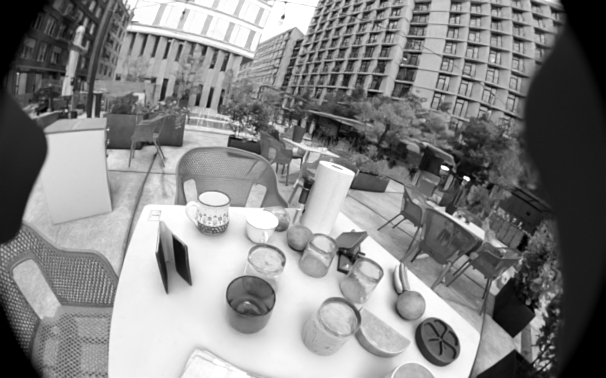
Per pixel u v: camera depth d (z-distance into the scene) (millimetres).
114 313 157
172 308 227
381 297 400
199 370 148
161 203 1555
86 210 886
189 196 1869
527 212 4765
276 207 567
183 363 155
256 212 503
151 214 411
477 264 1336
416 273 1741
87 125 780
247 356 204
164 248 297
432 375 152
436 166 7291
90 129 745
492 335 856
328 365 219
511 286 1136
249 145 3931
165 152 2898
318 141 12812
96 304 271
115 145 2225
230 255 401
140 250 297
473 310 1220
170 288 259
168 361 146
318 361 224
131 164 2018
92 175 876
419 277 1678
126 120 2195
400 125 3980
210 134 5744
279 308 311
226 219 445
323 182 554
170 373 132
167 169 2289
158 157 2579
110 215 1077
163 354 151
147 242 325
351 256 508
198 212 410
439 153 7350
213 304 271
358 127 4049
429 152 7887
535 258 895
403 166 8314
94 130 779
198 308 251
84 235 759
